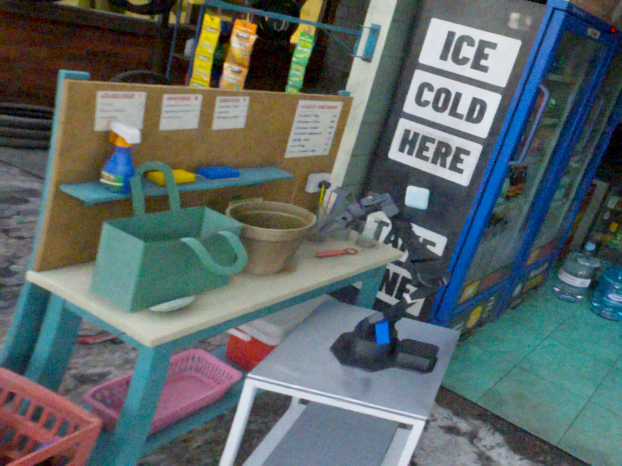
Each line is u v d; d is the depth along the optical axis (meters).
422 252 1.462
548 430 2.345
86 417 1.315
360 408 1.400
